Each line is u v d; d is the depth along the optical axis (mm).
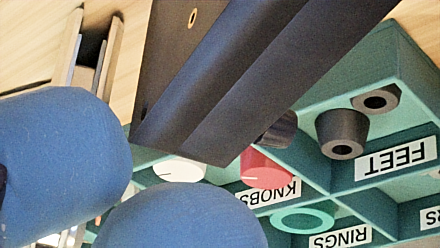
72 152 95
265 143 211
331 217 365
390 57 240
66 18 267
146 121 207
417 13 245
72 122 96
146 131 211
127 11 260
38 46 284
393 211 360
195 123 204
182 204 77
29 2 260
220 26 166
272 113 196
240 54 174
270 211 337
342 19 159
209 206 77
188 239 73
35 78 305
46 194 92
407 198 361
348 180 313
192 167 318
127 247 74
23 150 91
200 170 320
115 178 100
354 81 246
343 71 252
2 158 89
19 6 263
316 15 159
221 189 83
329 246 384
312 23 161
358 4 154
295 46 169
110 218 80
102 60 256
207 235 74
